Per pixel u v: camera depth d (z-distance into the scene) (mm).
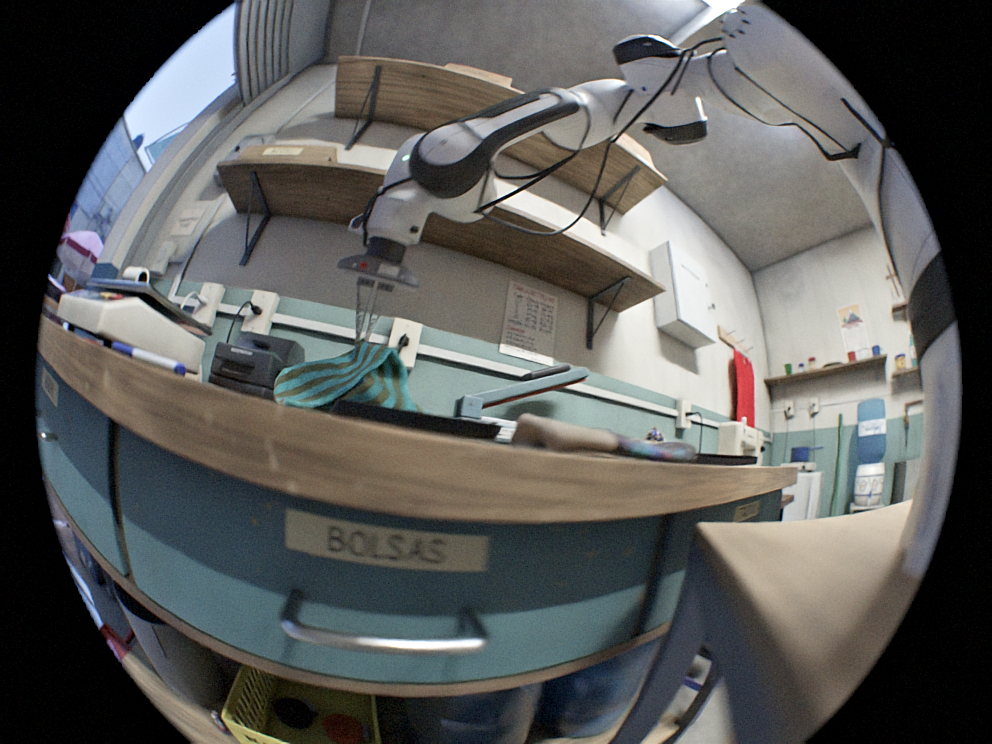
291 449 97
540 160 924
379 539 129
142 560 53
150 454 77
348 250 674
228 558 92
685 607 160
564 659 156
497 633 142
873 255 559
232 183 409
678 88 205
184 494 86
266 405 95
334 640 81
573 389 862
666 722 287
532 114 248
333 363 371
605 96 268
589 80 838
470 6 449
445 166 253
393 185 325
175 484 84
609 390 931
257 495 108
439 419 285
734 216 1388
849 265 841
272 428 95
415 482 115
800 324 1395
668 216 1325
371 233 369
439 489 118
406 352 671
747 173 996
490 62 810
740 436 779
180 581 69
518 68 837
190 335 281
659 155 1191
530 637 150
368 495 107
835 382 1069
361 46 604
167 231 403
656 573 205
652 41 148
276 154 401
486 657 137
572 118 271
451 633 133
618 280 801
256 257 566
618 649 177
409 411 284
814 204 830
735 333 1445
